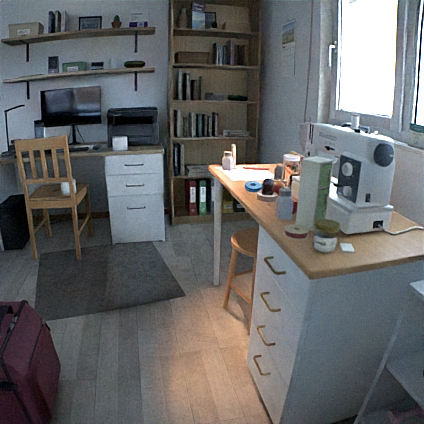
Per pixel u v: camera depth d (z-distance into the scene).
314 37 1.872
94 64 2.499
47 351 1.026
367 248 0.858
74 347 1.452
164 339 1.559
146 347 1.497
